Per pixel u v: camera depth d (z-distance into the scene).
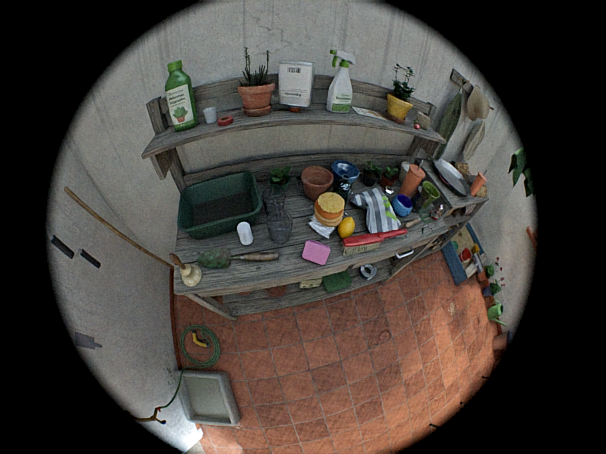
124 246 0.770
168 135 0.449
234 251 0.636
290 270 0.608
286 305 1.162
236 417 0.708
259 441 0.636
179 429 0.440
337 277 1.253
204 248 0.635
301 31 0.327
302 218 0.727
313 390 0.959
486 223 1.358
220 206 0.733
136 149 0.512
